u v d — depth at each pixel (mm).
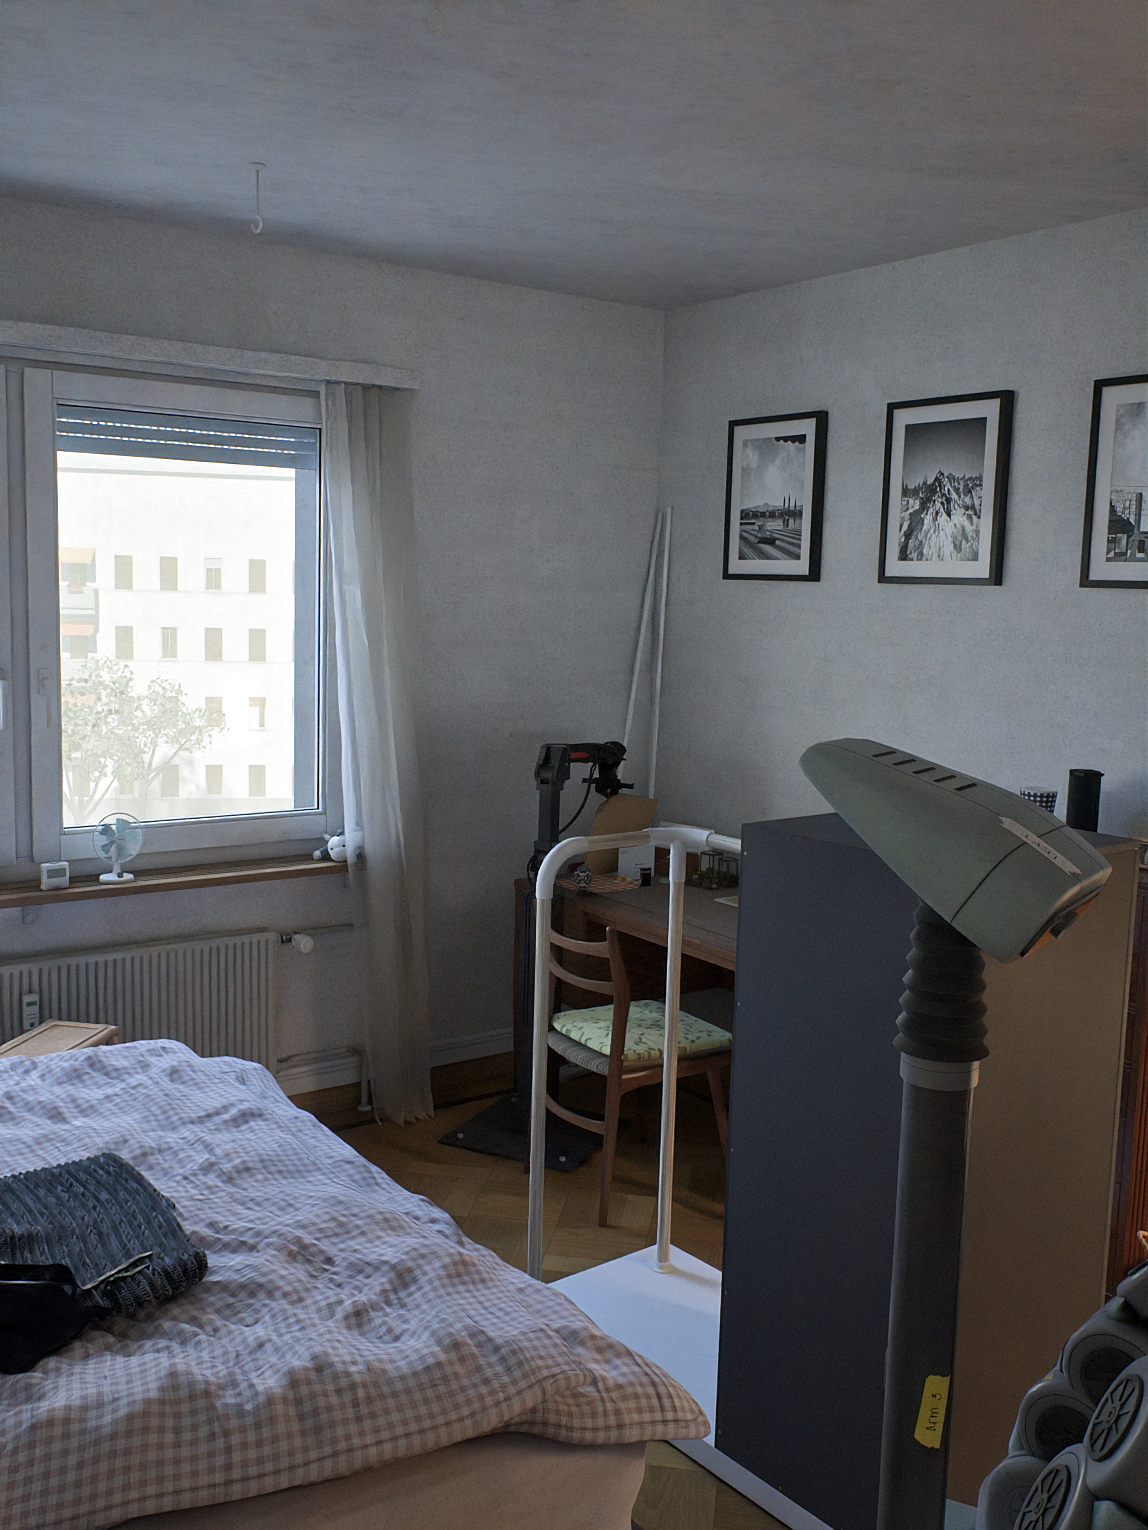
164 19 2531
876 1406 2479
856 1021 2464
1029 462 3887
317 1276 2147
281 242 4209
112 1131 2634
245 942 4303
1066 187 3415
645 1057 3898
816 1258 2568
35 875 4066
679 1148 4454
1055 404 3811
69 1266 2071
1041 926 960
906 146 3135
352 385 4430
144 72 2804
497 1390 1857
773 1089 2627
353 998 4691
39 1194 2305
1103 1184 2654
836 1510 2566
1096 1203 2646
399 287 4483
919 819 993
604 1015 4188
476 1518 1867
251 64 2743
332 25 2537
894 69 2674
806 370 4548
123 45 2662
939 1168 1067
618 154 3253
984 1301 2443
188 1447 1698
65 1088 2903
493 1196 4070
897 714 4313
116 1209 2261
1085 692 3781
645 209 3723
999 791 1074
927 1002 1056
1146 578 3592
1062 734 3845
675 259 4286
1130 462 3613
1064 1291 2609
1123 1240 3276
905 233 3897
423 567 4652
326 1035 4648
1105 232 3665
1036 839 1000
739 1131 2703
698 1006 5141
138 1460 1668
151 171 3498
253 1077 3226
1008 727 3986
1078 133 3014
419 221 3915
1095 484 3696
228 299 4169
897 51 2585
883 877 2400
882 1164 2437
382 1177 2672
